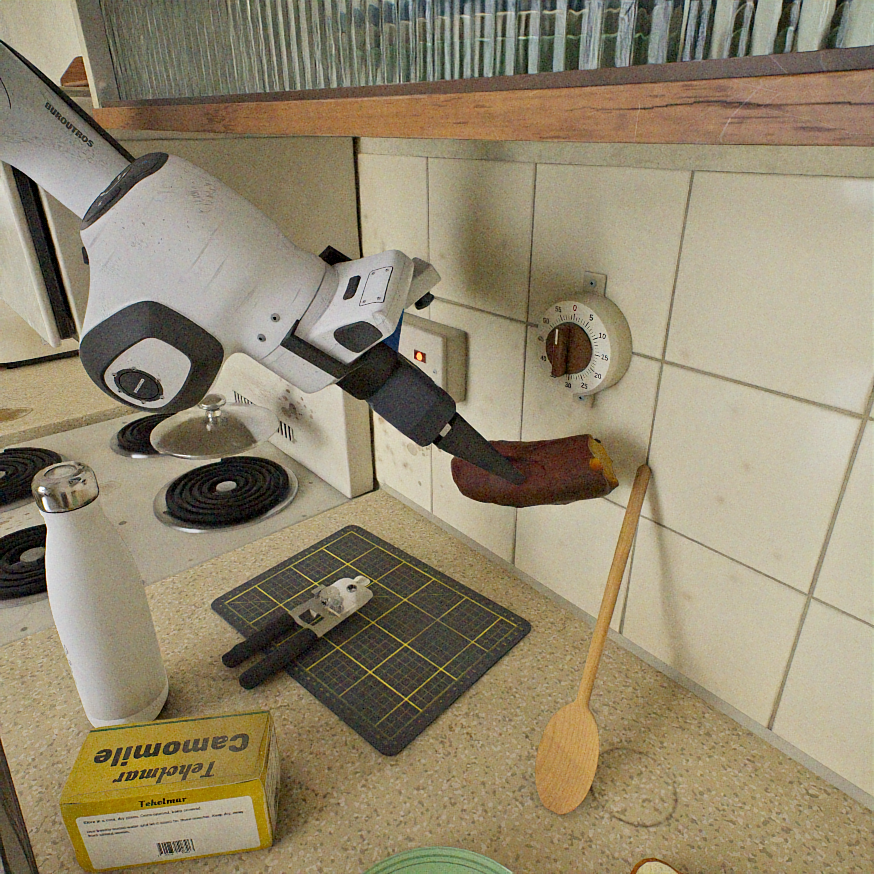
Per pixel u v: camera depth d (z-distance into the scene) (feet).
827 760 1.791
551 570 2.433
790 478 1.633
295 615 2.321
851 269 1.400
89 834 1.522
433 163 2.278
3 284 2.525
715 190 1.567
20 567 2.727
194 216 1.279
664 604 2.064
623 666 2.149
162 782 1.515
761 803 1.726
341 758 1.852
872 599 1.570
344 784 1.780
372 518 2.955
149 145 2.103
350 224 2.671
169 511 3.073
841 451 1.523
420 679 2.095
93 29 1.803
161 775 1.531
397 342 1.628
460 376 2.455
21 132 1.417
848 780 1.762
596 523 2.185
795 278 1.489
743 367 1.641
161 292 1.350
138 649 1.835
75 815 1.490
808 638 1.725
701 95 0.593
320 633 2.233
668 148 1.648
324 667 2.145
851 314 1.425
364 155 2.562
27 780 1.809
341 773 1.810
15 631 2.393
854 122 0.513
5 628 2.408
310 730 1.937
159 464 3.533
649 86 0.627
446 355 2.378
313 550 2.725
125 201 1.239
